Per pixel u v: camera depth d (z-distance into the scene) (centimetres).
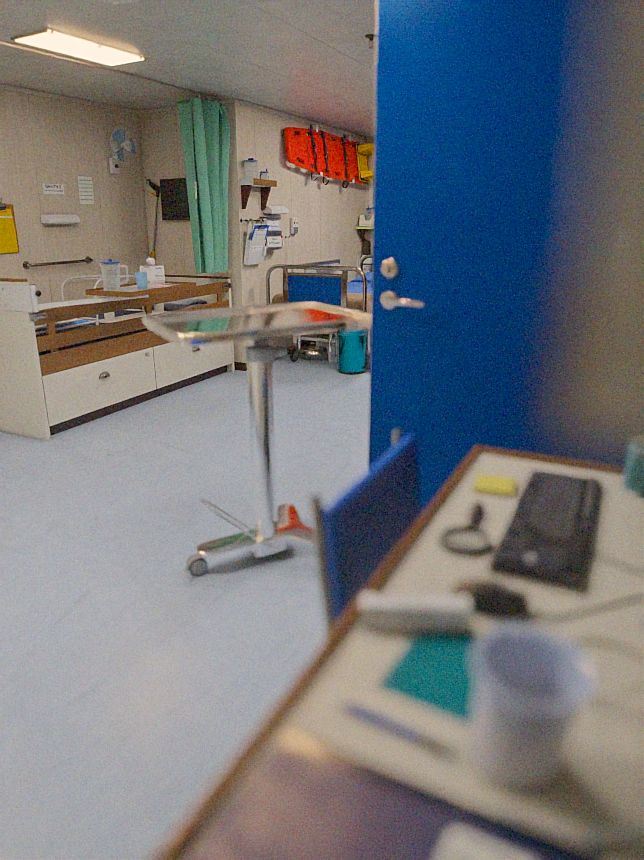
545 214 164.1
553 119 156.3
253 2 262.1
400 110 172.9
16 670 178.4
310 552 245.3
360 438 373.9
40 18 273.9
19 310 347.0
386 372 199.1
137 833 129.5
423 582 89.9
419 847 49.1
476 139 166.2
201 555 225.0
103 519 272.1
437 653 74.7
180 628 198.8
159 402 449.3
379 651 75.3
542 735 52.5
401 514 123.9
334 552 98.8
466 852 48.6
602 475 127.4
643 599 85.0
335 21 288.9
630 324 14.2
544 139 158.7
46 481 312.0
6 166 414.2
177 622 201.8
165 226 536.5
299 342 536.5
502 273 173.8
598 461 176.9
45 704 165.6
